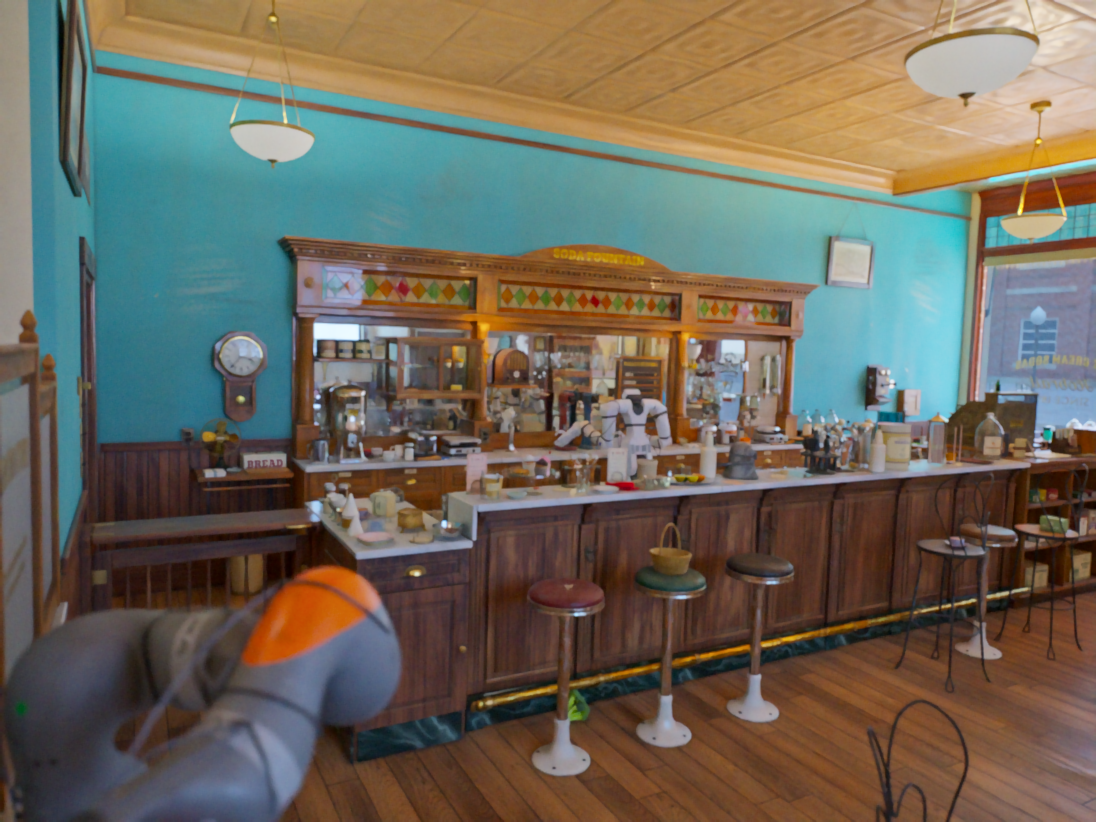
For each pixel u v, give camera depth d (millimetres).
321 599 960
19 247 2385
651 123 6882
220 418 5351
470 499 3554
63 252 2728
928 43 2780
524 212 6555
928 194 8992
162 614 1150
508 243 6506
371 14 4798
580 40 5118
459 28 4989
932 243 9093
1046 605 5715
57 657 1061
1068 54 5111
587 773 3265
